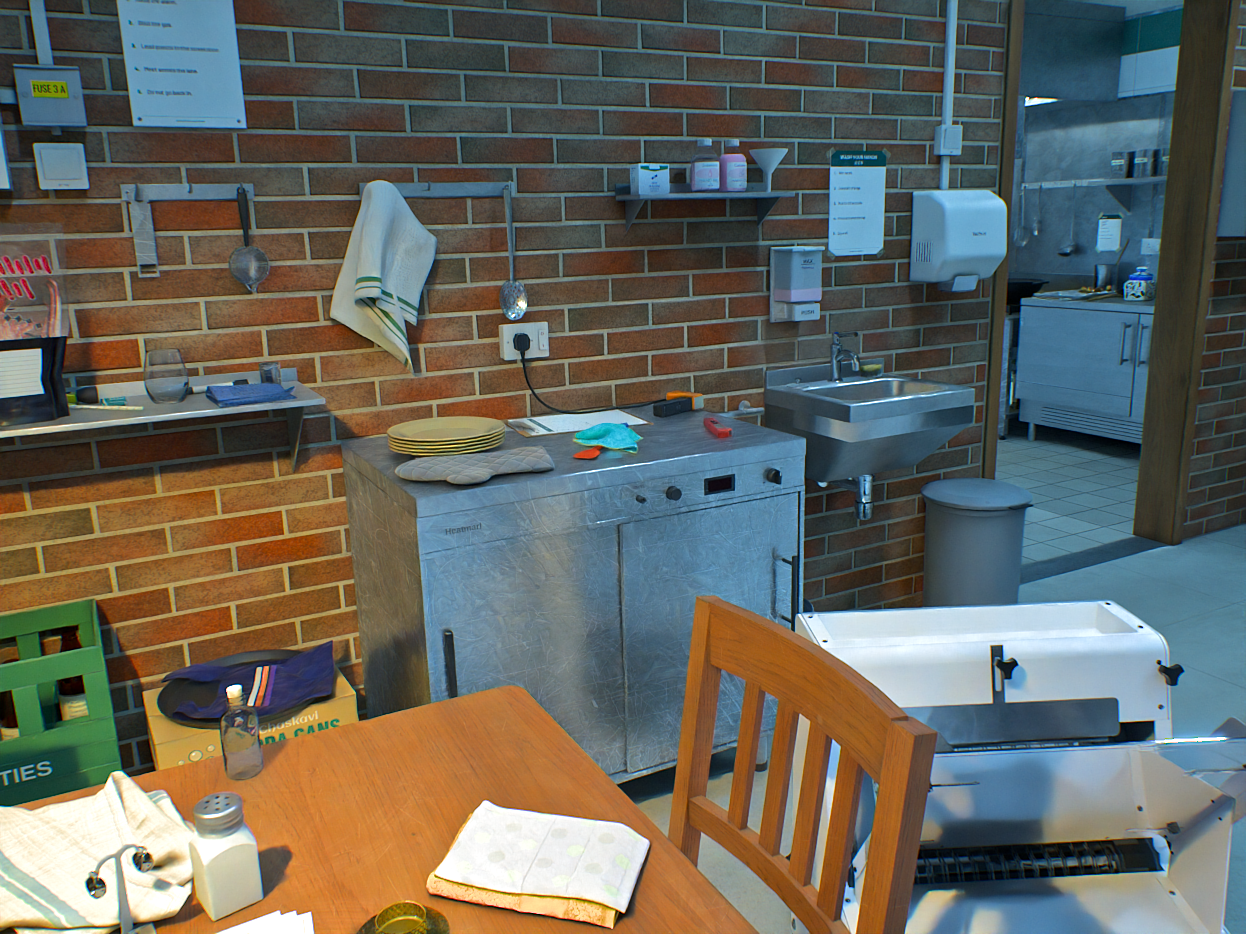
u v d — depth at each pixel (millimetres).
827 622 1695
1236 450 4111
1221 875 1397
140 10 1989
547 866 880
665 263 2672
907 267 3077
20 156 1946
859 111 2877
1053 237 6326
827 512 3120
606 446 2165
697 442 2206
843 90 2840
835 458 2694
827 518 3121
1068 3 5489
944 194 2955
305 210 2214
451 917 852
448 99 2316
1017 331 5826
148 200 2068
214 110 2086
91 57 1971
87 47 1964
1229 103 3636
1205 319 3817
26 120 1901
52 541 2106
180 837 926
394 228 2246
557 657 2053
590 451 2124
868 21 2831
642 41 2518
